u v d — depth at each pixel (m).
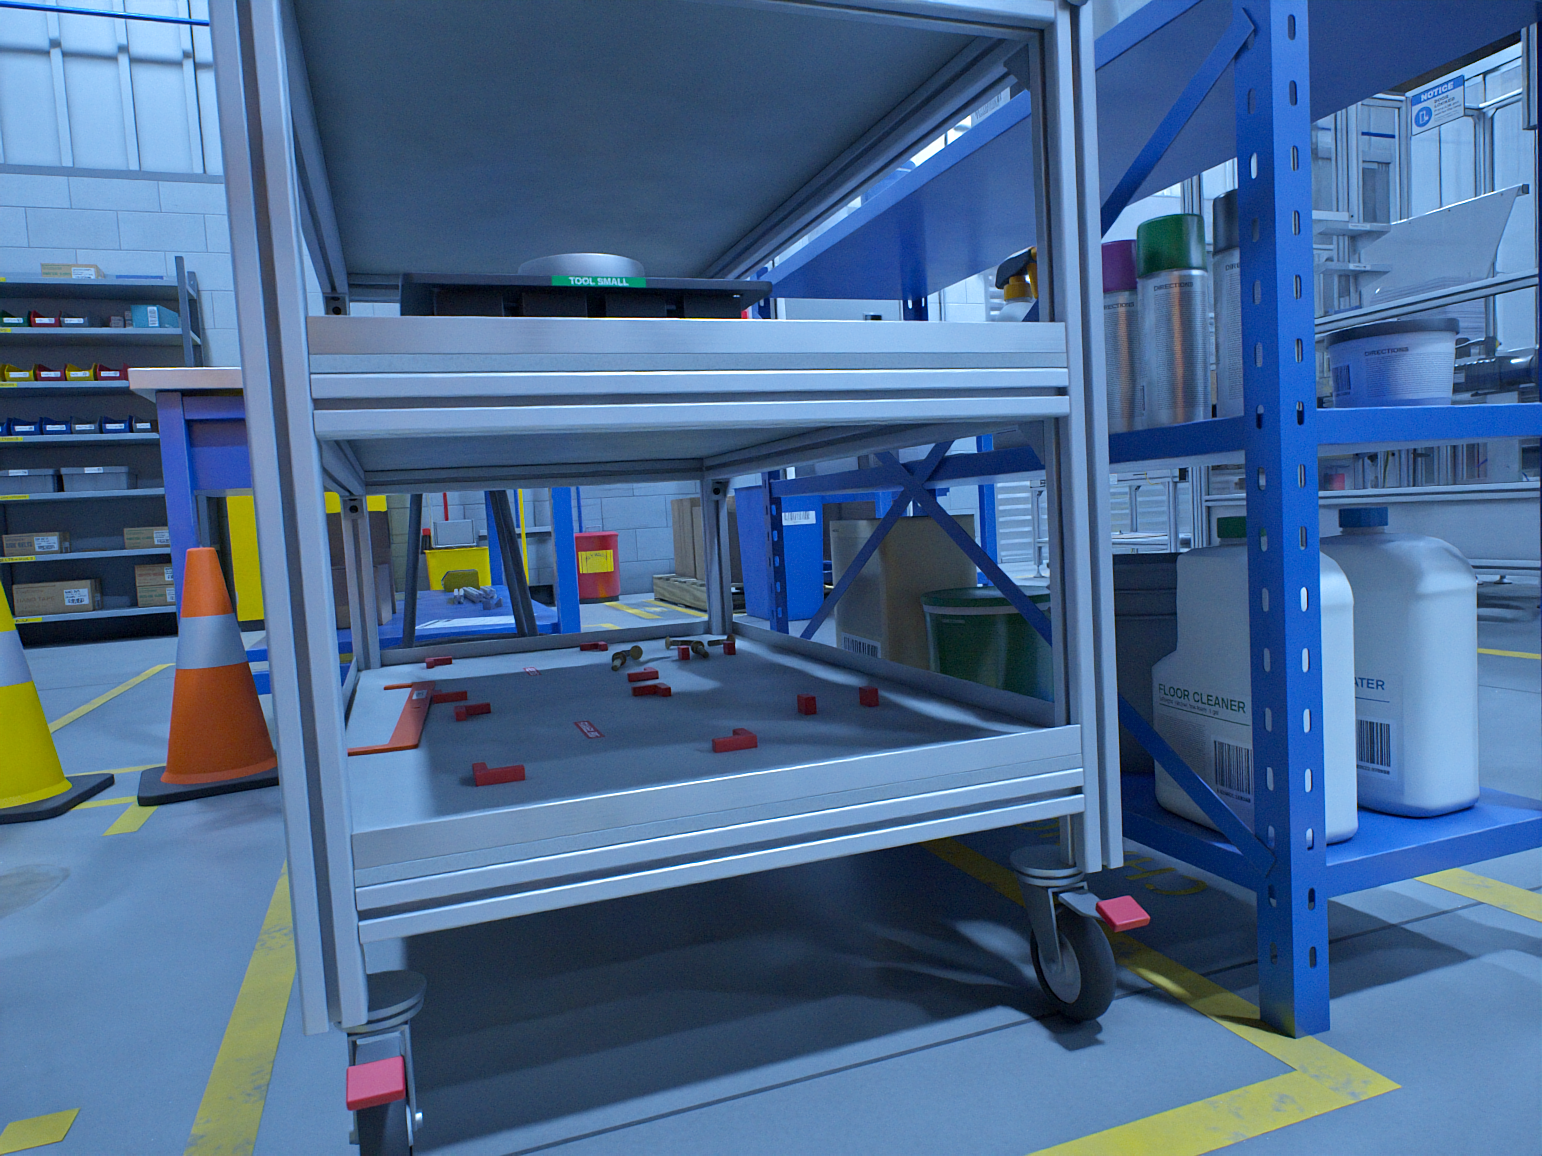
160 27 5.474
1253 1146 0.722
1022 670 1.398
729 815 0.778
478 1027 0.960
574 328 0.722
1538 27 0.953
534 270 0.792
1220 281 0.918
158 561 5.531
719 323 0.758
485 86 0.999
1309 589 0.840
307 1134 0.803
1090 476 0.887
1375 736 0.987
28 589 5.129
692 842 0.767
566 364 0.721
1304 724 0.890
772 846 0.802
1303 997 0.857
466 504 6.088
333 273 1.516
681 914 1.205
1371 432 0.862
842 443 1.306
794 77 1.019
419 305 0.796
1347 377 0.990
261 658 2.348
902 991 0.982
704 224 1.515
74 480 5.113
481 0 0.836
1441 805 0.962
